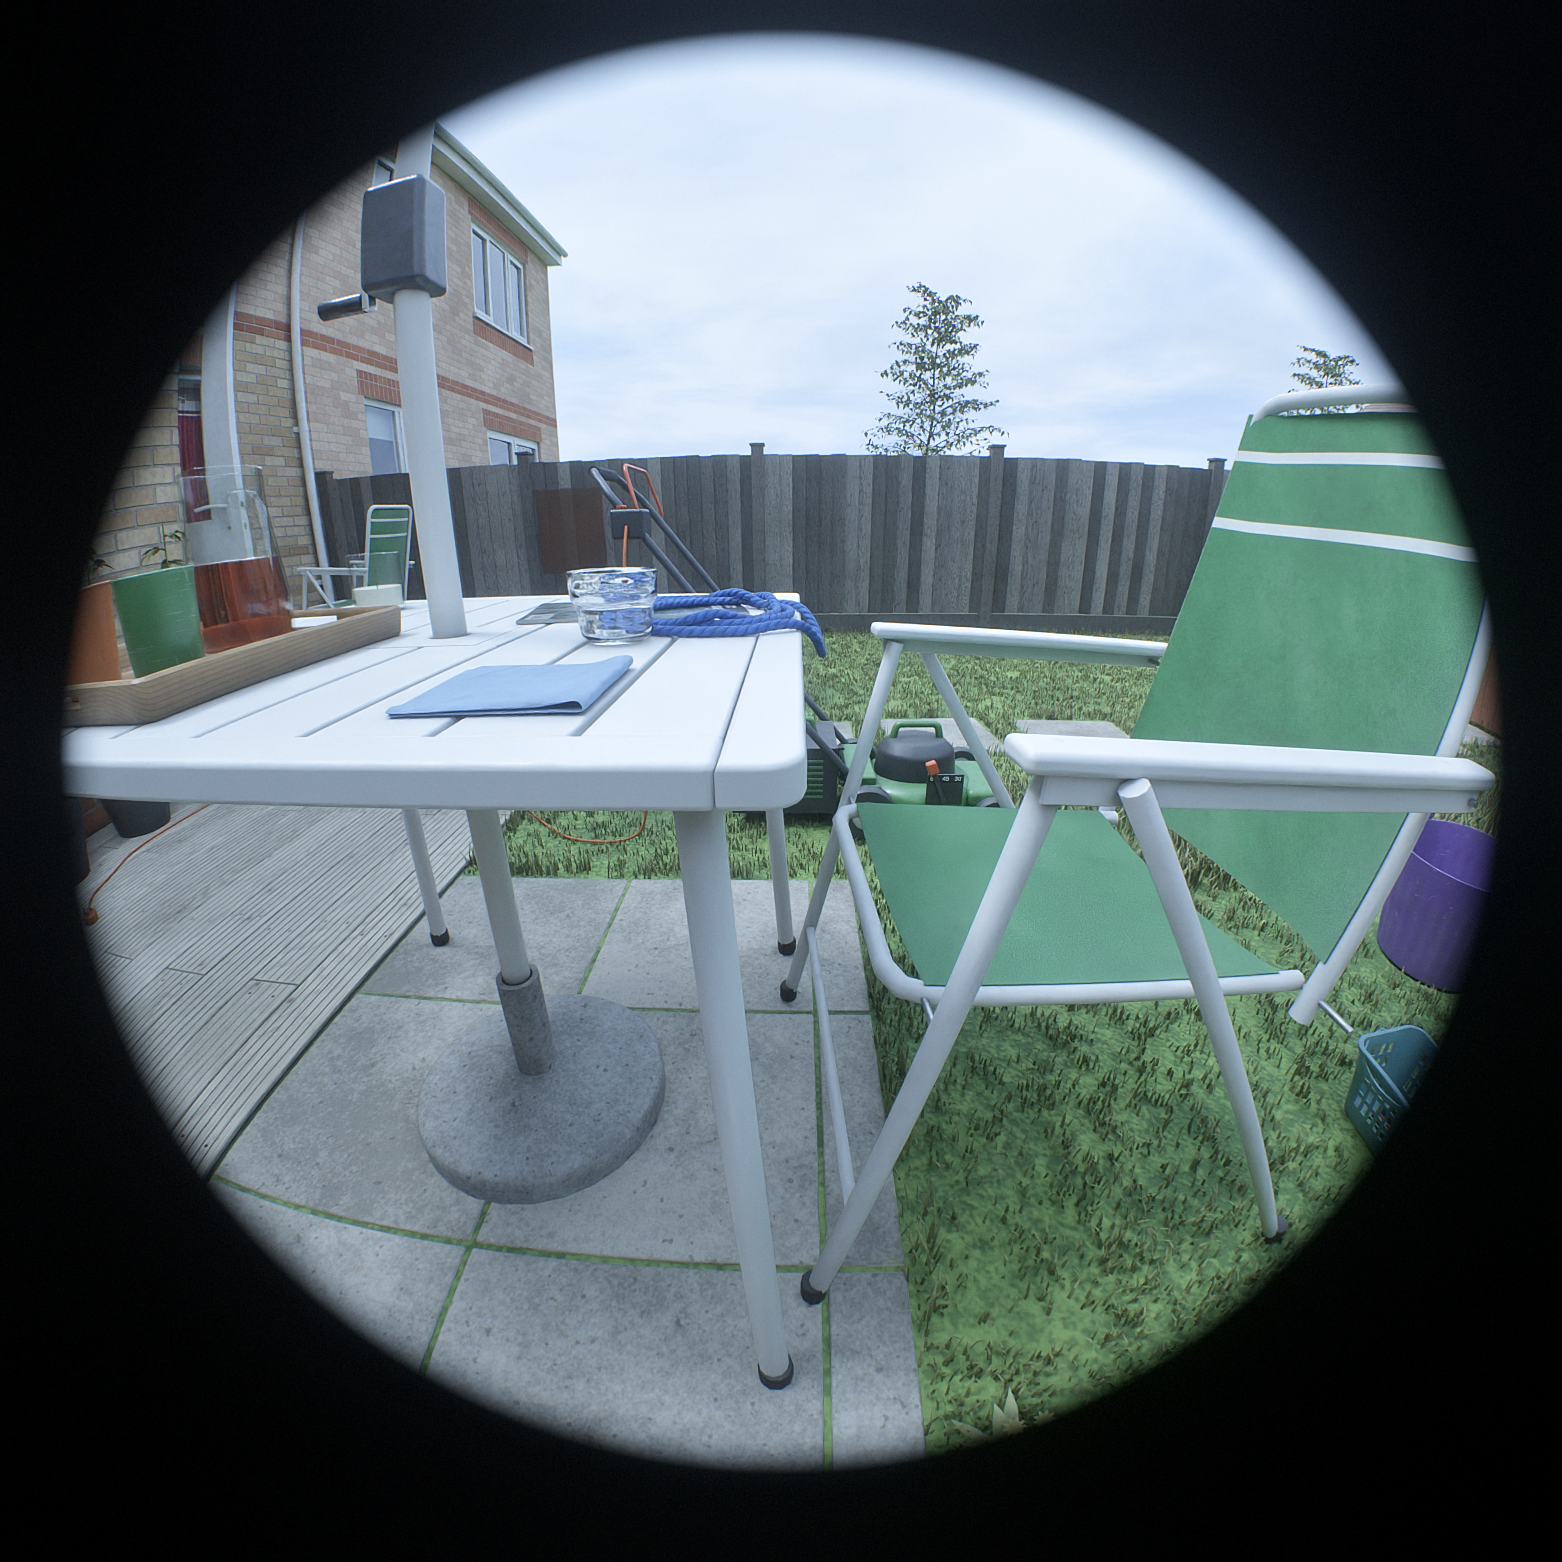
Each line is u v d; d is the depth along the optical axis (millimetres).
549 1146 798
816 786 1755
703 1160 840
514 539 4743
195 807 1917
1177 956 643
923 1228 745
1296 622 719
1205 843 808
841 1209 770
